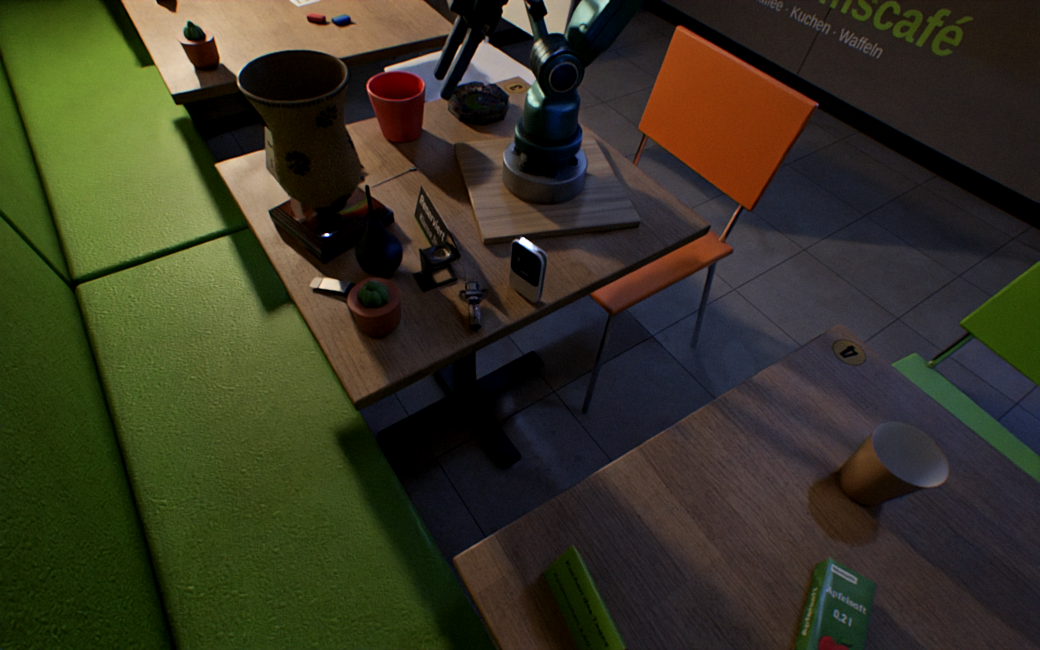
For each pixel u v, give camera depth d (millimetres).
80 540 673
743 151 1208
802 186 2266
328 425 975
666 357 1685
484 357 1645
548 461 1454
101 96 1555
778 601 575
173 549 834
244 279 1171
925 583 596
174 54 1178
